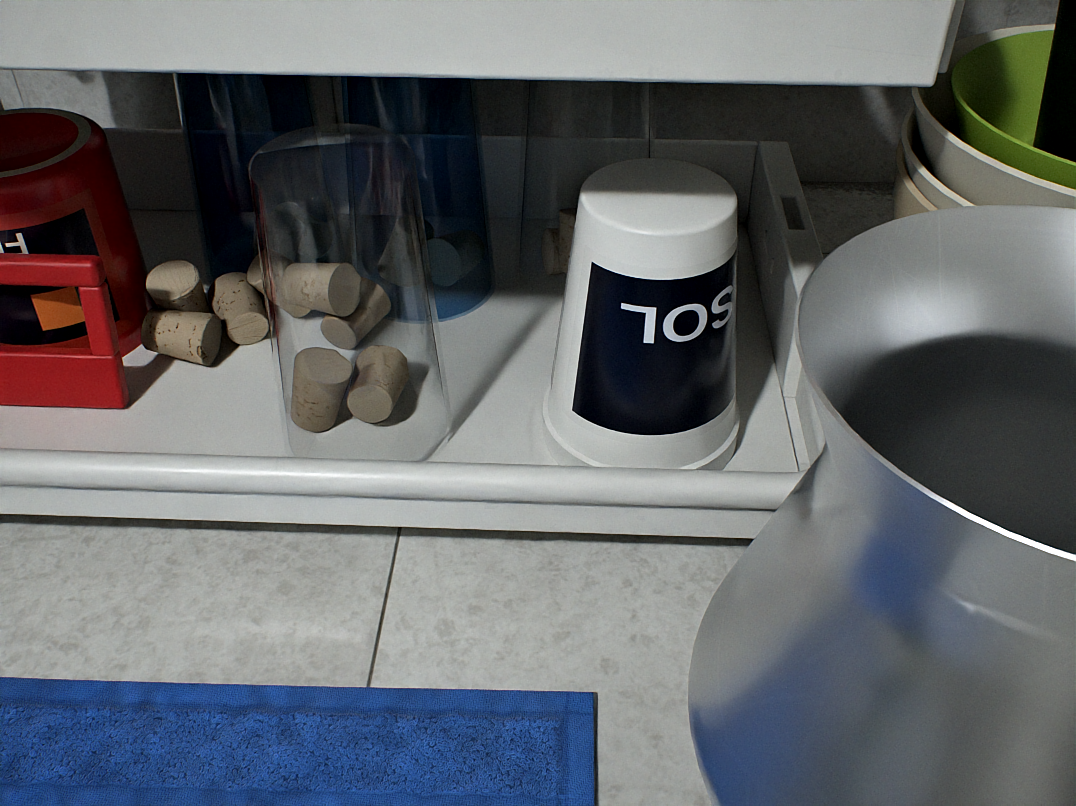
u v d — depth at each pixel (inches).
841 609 9.49
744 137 26.06
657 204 14.49
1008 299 10.86
